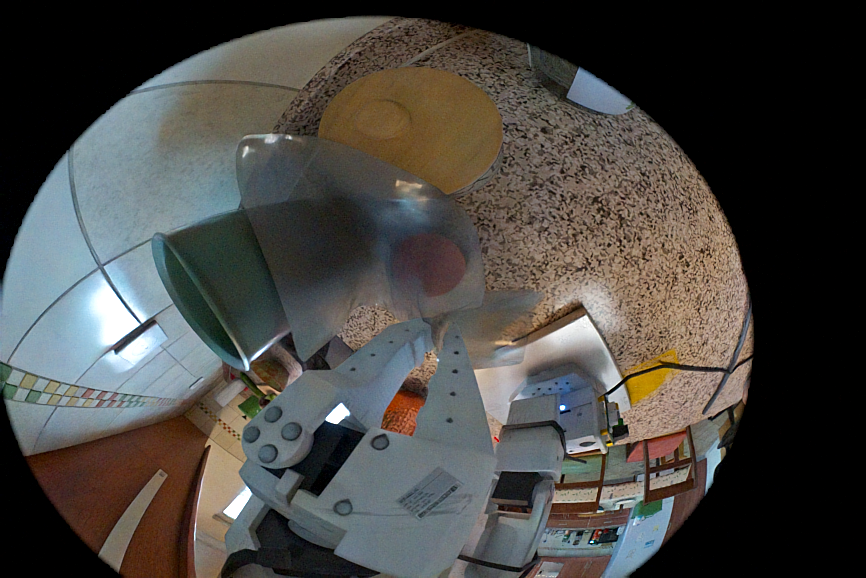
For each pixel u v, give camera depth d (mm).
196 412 1344
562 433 113
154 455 406
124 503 113
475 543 84
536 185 92
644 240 63
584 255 105
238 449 1431
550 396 145
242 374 963
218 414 1453
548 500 80
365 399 71
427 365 274
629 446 668
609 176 52
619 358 128
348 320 288
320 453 52
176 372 455
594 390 134
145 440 435
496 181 105
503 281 156
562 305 139
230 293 85
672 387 88
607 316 118
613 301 108
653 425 119
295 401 60
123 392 240
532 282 143
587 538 868
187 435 922
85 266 59
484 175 79
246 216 97
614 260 91
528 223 115
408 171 79
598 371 136
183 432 907
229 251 84
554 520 1440
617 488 519
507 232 128
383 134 57
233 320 89
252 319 99
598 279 108
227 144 80
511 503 92
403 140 66
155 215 93
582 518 1137
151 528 112
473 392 60
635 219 59
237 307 89
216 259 79
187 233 74
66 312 58
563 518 1367
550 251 119
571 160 62
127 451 282
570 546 947
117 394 220
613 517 750
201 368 662
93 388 142
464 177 70
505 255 141
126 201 57
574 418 125
